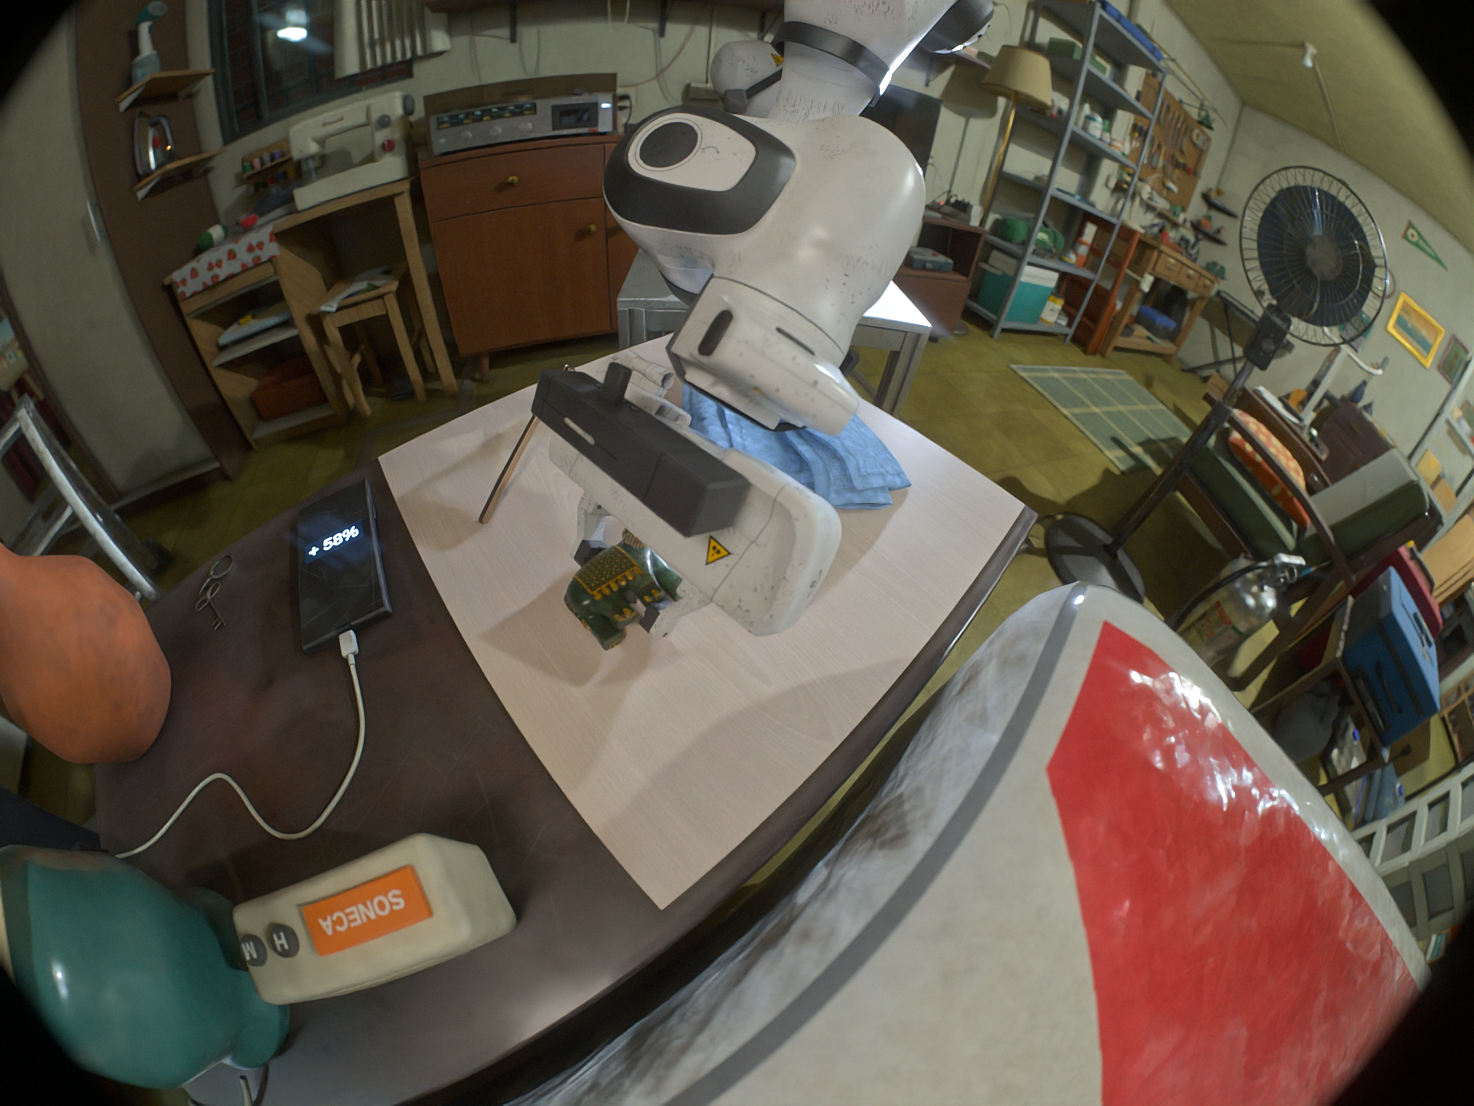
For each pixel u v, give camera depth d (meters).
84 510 0.394
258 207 0.800
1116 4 0.888
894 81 1.346
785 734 0.250
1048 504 1.321
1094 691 0.150
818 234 0.197
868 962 0.100
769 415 0.243
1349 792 0.495
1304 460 0.927
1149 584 1.127
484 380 1.503
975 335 2.180
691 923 0.182
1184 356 2.868
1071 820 0.118
